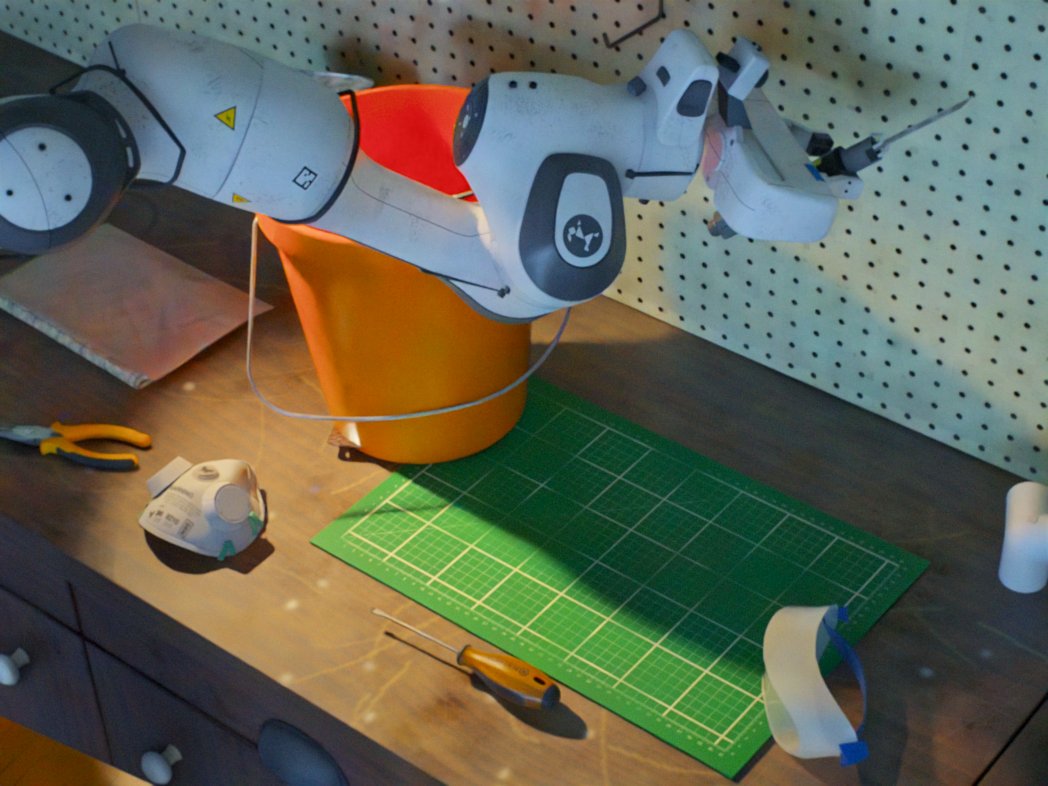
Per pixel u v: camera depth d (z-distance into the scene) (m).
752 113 1.689
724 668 1.725
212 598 1.814
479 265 1.628
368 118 1.935
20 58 2.535
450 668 1.740
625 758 1.660
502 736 1.682
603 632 1.761
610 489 1.898
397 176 1.637
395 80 2.154
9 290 2.149
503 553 1.839
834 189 1.650
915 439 1.942
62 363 2.075
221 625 1.789
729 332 2.035
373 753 1.696
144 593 1.822
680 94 1.579
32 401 2.031
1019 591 1.785
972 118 1.715
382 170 1.628
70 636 1.965
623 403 1.997
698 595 1.791
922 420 1.933
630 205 2.029
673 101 1.582
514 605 1.789
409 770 1.672
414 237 1.638
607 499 1.888
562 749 1.669
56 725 2.102
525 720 1.694
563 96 1.570
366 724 1.697
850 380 1.965
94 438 1.985
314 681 1.735
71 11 2.463
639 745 1.669
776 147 1.648
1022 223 1.739
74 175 1.388
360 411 1.898
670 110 1.583
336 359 1.864
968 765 1.643
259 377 2.047
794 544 1.835
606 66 1.949
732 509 1.872
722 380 2.018
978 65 1.713
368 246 1.642
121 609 1.853
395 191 1.630
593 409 1.986
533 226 1.550
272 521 1.887
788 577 1.804
